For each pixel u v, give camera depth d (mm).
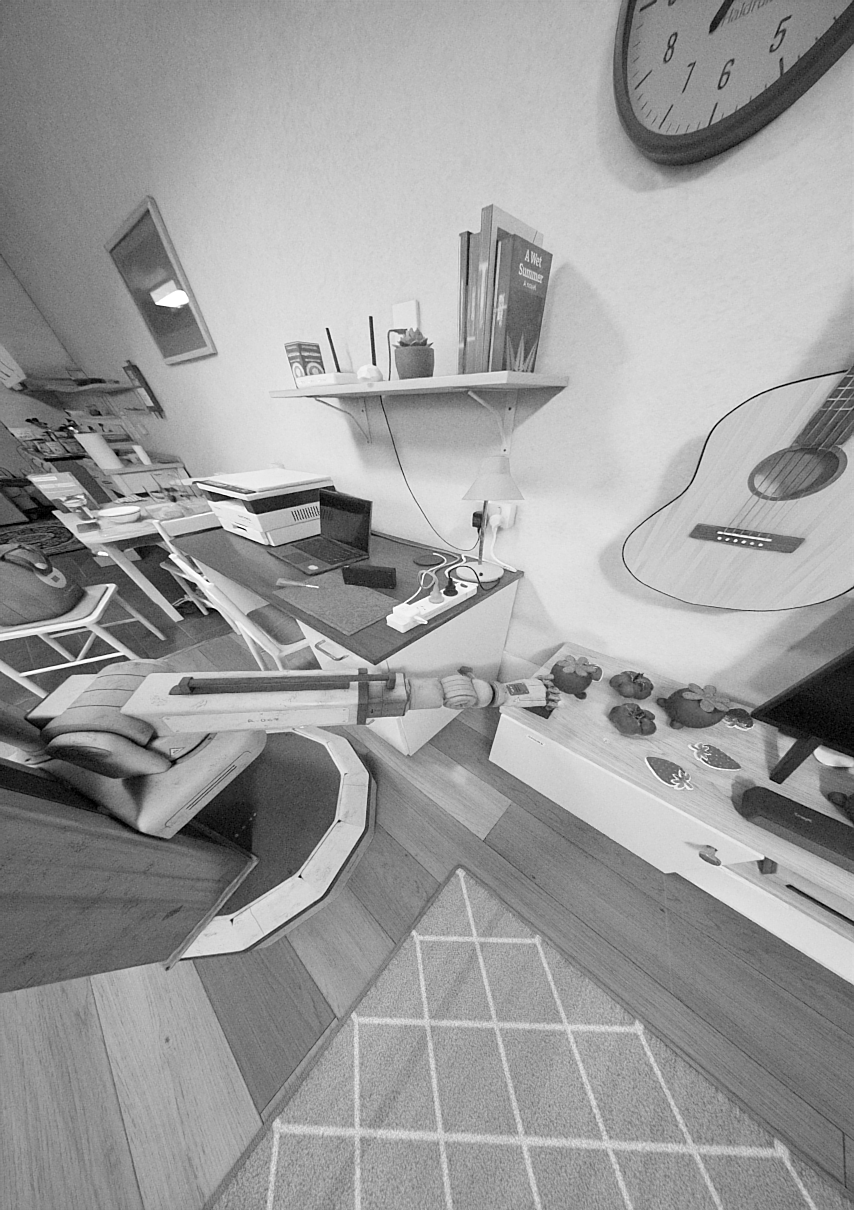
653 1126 548
